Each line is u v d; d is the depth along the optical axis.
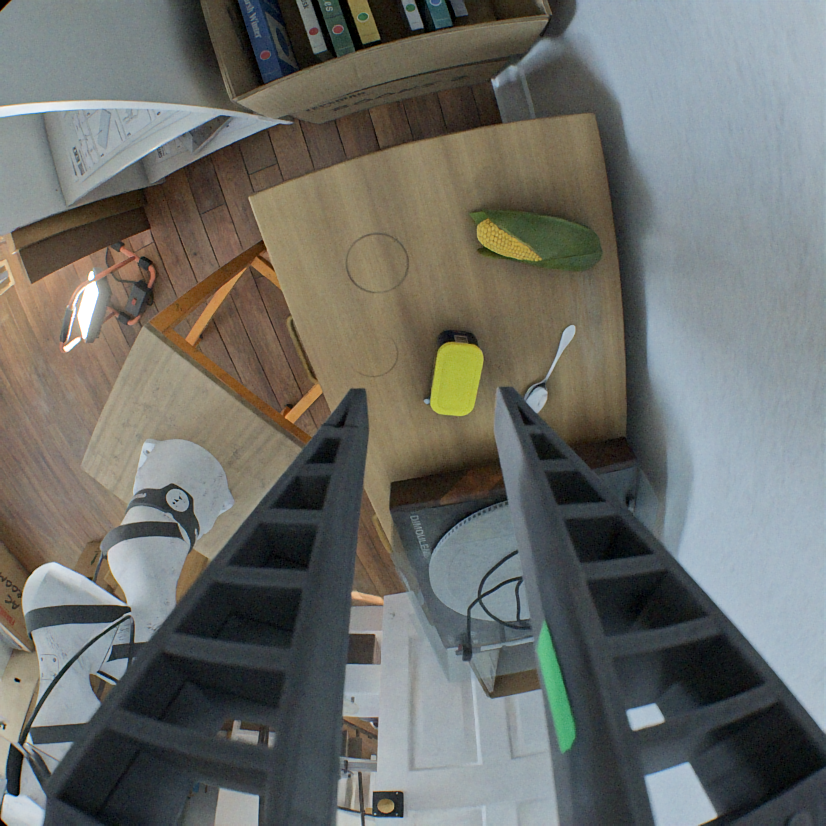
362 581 1.799
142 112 0.520
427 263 0.509
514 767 1.088
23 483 1.536
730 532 0.415
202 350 1.226
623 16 0.294
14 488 1.559
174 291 1.123
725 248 0.321
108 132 0.528
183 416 0.633
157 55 0.340
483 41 0.429
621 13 0.294
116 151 0.550
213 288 0.745
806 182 0.186
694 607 0.053
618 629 0.068
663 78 0.296
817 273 0.209
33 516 1.660
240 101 0.423
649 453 0.664
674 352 0.497
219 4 0.375
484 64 0.621
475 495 0.597
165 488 0.578
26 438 1.393
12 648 1.856
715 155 0.280
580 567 0.061
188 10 0.395
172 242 1.045
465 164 0.446
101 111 0.502
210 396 0.615
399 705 1.391
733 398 0.375
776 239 0.244
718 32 0.187
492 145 0.434
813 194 0.184
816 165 0.168
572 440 0.650
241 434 0.652
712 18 0.182
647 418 0.645
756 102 0.196
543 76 0.606
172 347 0.575
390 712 1.374
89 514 1.621
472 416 0.624
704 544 0.490
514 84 0.728
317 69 0.409
